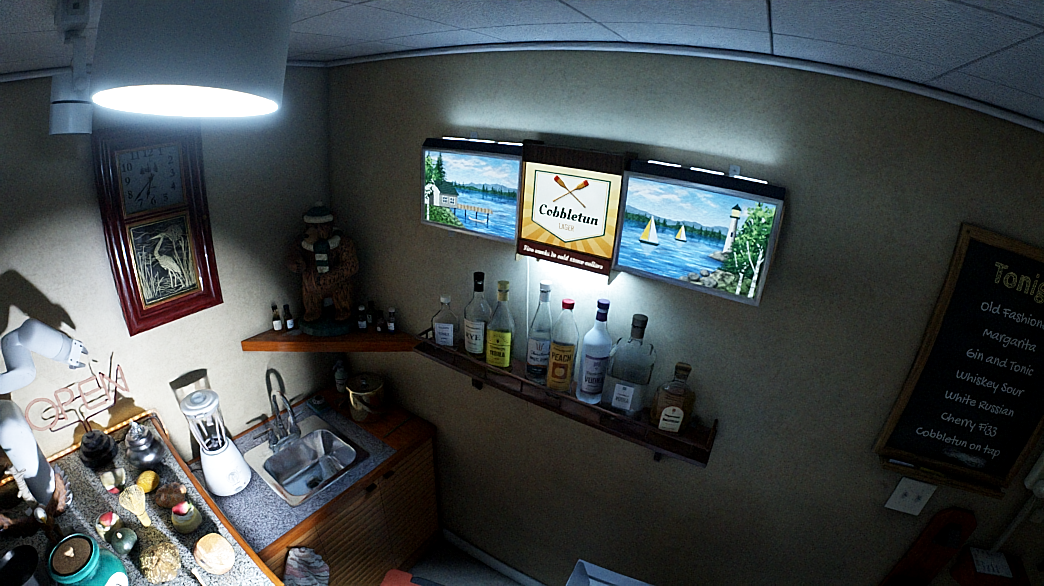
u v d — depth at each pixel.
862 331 0.847
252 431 1.561
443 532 2.001
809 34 0.567
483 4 0.693
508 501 1.666
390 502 1.602
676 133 0.960
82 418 0.957
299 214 1.597
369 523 1.510
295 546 1.192
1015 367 0.633
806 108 0.790
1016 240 0.584
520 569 1.791
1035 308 0.585
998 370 0.661
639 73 0.959
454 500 1.870
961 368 0.716
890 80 0.660
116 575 0.572
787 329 0.946
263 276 1.518
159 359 1.196
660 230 0.956
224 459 1.214
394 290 1.638
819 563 1.030
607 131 1.046
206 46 0.083
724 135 0.904
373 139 1.476
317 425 1.658
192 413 1.106
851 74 0.702
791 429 0.998
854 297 0.841
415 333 1.645
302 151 1.531
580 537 1.517
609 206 1.009
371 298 1.732
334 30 0.898
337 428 1.664
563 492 1.488
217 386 1.420
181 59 0.080
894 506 0.868
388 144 1.444
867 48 0.543
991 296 0.647
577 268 1.090
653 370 1.169
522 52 1.095
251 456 1.430
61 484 0.656
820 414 0.946
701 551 1.249
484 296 1.408
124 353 1.079
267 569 0.786
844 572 0.989
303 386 1.799
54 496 0.629
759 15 0.541
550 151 1.033
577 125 1.082
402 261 1.568
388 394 1.821
